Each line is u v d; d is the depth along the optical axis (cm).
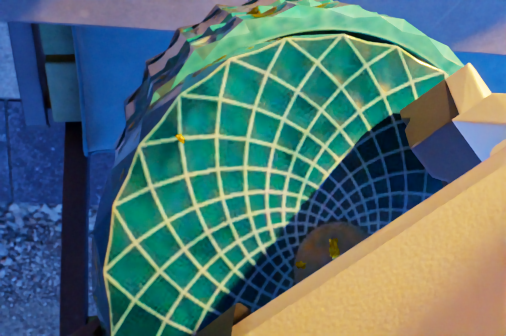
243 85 16.3
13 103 132.5
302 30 18.2
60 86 76.4
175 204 15.7
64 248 75.0
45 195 145.6
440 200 12.2
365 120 17.2
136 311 15.4
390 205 17.4
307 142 16.7
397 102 17.6
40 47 83.3
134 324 15.4
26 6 38.0
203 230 15.9
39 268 156.5
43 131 137.1
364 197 17.2
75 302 73.2
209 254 15.9
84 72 72.3
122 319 15.2
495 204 11.4
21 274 156.6
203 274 15.9
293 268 16.6
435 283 10.9
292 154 16.6
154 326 15.5
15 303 160.9
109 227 15.2
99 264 15.4
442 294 10.7
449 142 15.8
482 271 10.6
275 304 12.5
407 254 11.6
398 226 12.3
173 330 15.6
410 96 17.6
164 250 15.6
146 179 15.5
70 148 79.1
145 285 15.4
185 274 15.8
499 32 44.3
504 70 79.2
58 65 75.0
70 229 75.8
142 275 15.4
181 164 15.7
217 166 16.0
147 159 15.5
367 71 17.2
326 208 16.9
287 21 18.1
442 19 43.2
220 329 12.5
